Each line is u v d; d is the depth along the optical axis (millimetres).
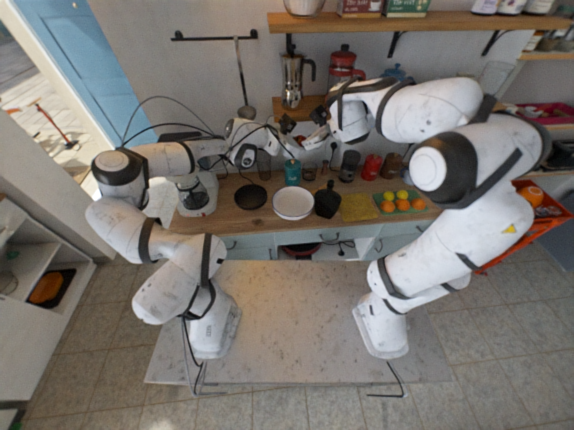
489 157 302
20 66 5253
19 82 4597
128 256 524
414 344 757
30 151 1335
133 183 581
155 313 477
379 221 1090
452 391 1368
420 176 344
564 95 1345
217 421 1278
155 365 716
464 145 300
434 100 360
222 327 721
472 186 312
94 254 1847
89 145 3092
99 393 1356
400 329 706
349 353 740
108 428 1255
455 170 304
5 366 1192
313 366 717
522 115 1264
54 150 3013
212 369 710
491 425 1268
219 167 1288
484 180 313
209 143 815
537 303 1713
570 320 1633
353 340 765
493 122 329
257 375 701
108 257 1889
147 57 850
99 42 1962
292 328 789
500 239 332
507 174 322
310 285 891
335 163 1354
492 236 333
